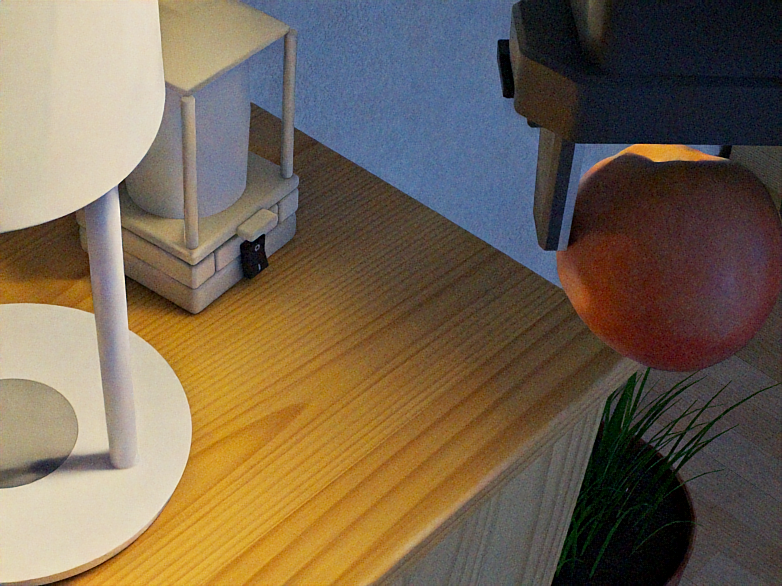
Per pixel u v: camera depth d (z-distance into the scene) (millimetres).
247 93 732
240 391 746
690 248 423
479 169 1512
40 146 469
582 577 1436
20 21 433
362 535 686
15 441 691
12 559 642
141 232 759
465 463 722
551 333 791
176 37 676
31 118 459
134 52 489
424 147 1393
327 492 703
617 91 375
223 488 701
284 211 802
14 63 441
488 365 771
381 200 861
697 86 374
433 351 775
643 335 442
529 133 1555
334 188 866
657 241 424
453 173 1472
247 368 758
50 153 474
